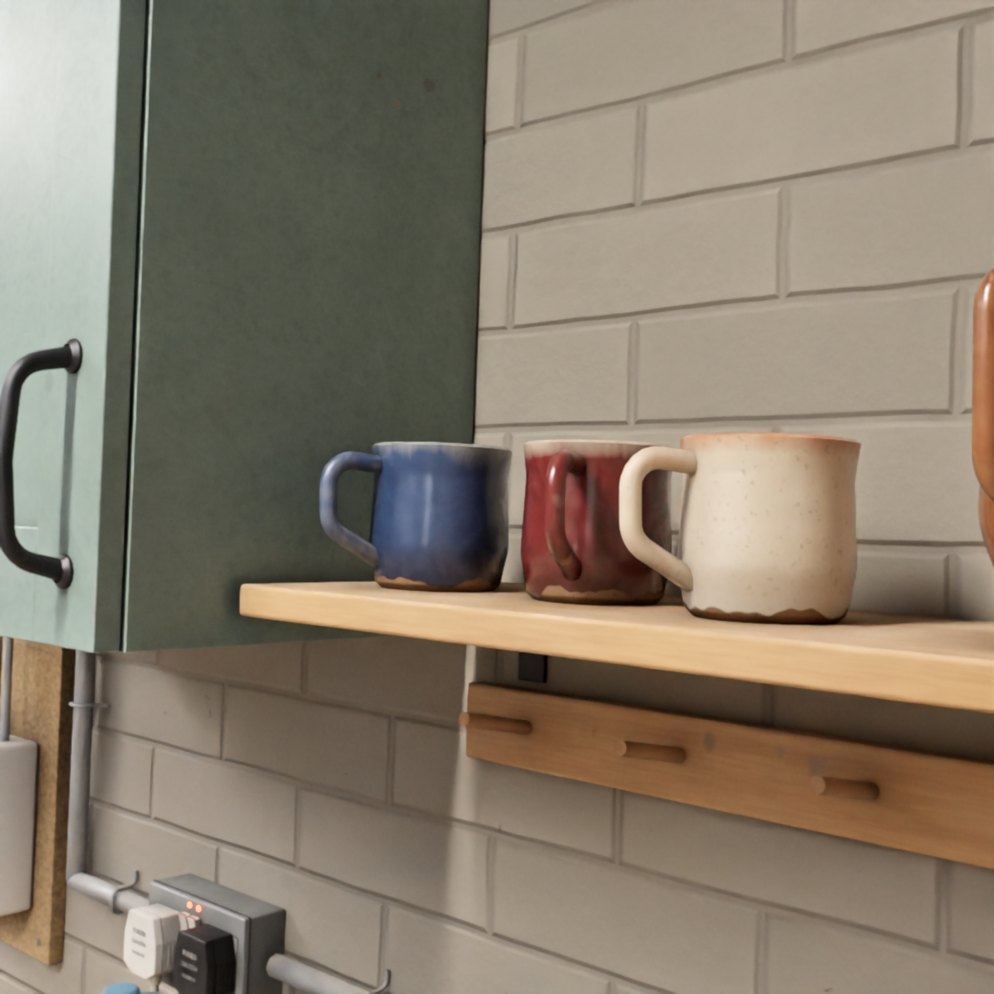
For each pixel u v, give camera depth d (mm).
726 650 532
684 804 801
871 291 729
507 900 899
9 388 699
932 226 705
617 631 572
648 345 835
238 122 774
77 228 735
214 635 765
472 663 932
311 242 819
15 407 701
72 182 741
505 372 921
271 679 1093
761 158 782
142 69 725
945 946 685
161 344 735
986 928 670
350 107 843
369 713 1006
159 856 1199
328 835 1034
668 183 829
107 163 715
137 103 723
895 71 724
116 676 1263
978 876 674
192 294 750
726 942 777
